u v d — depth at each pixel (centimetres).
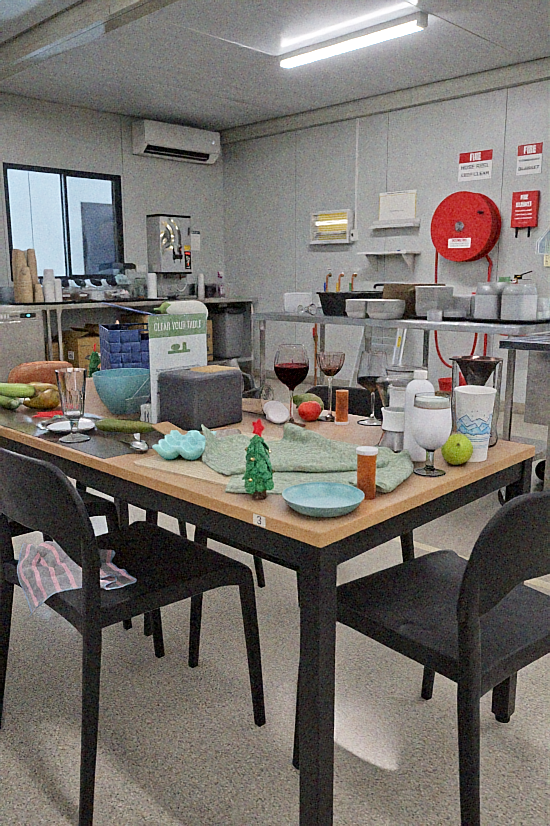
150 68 530.7
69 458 165.2
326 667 117.4
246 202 759.8
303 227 707.2
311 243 689.9
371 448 127.6
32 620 233.7
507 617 141.4
